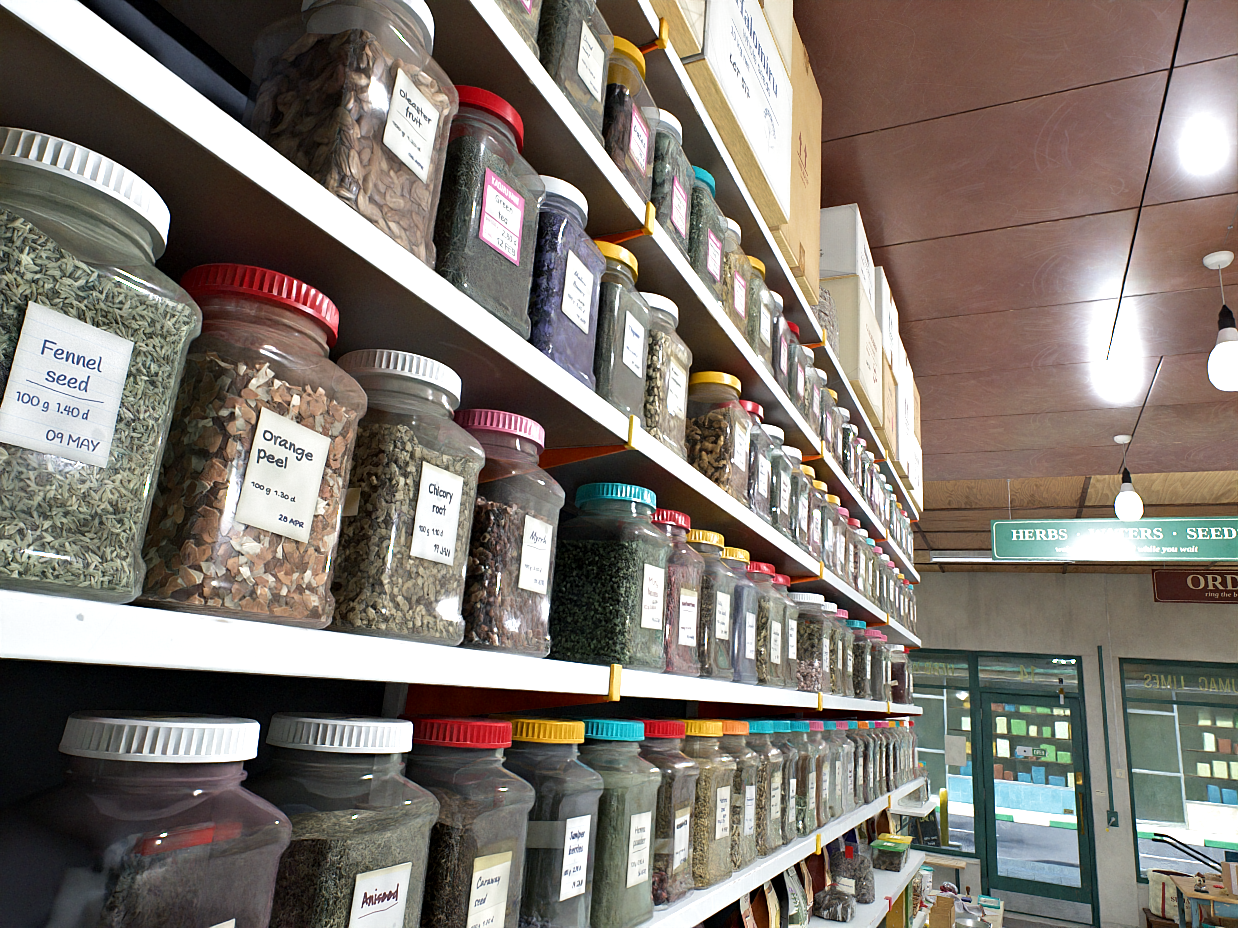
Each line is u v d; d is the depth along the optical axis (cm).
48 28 39.3
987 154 234.1
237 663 47.1
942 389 406.2
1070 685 1940.1
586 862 85.0
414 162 64.3
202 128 46.6
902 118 222.3
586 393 87.5
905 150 235.2
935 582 927.7
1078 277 294.4
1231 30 186.5
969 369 380.0
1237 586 642.7
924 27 192.2
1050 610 871.7
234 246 57.7
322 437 55.0
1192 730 1819.3
